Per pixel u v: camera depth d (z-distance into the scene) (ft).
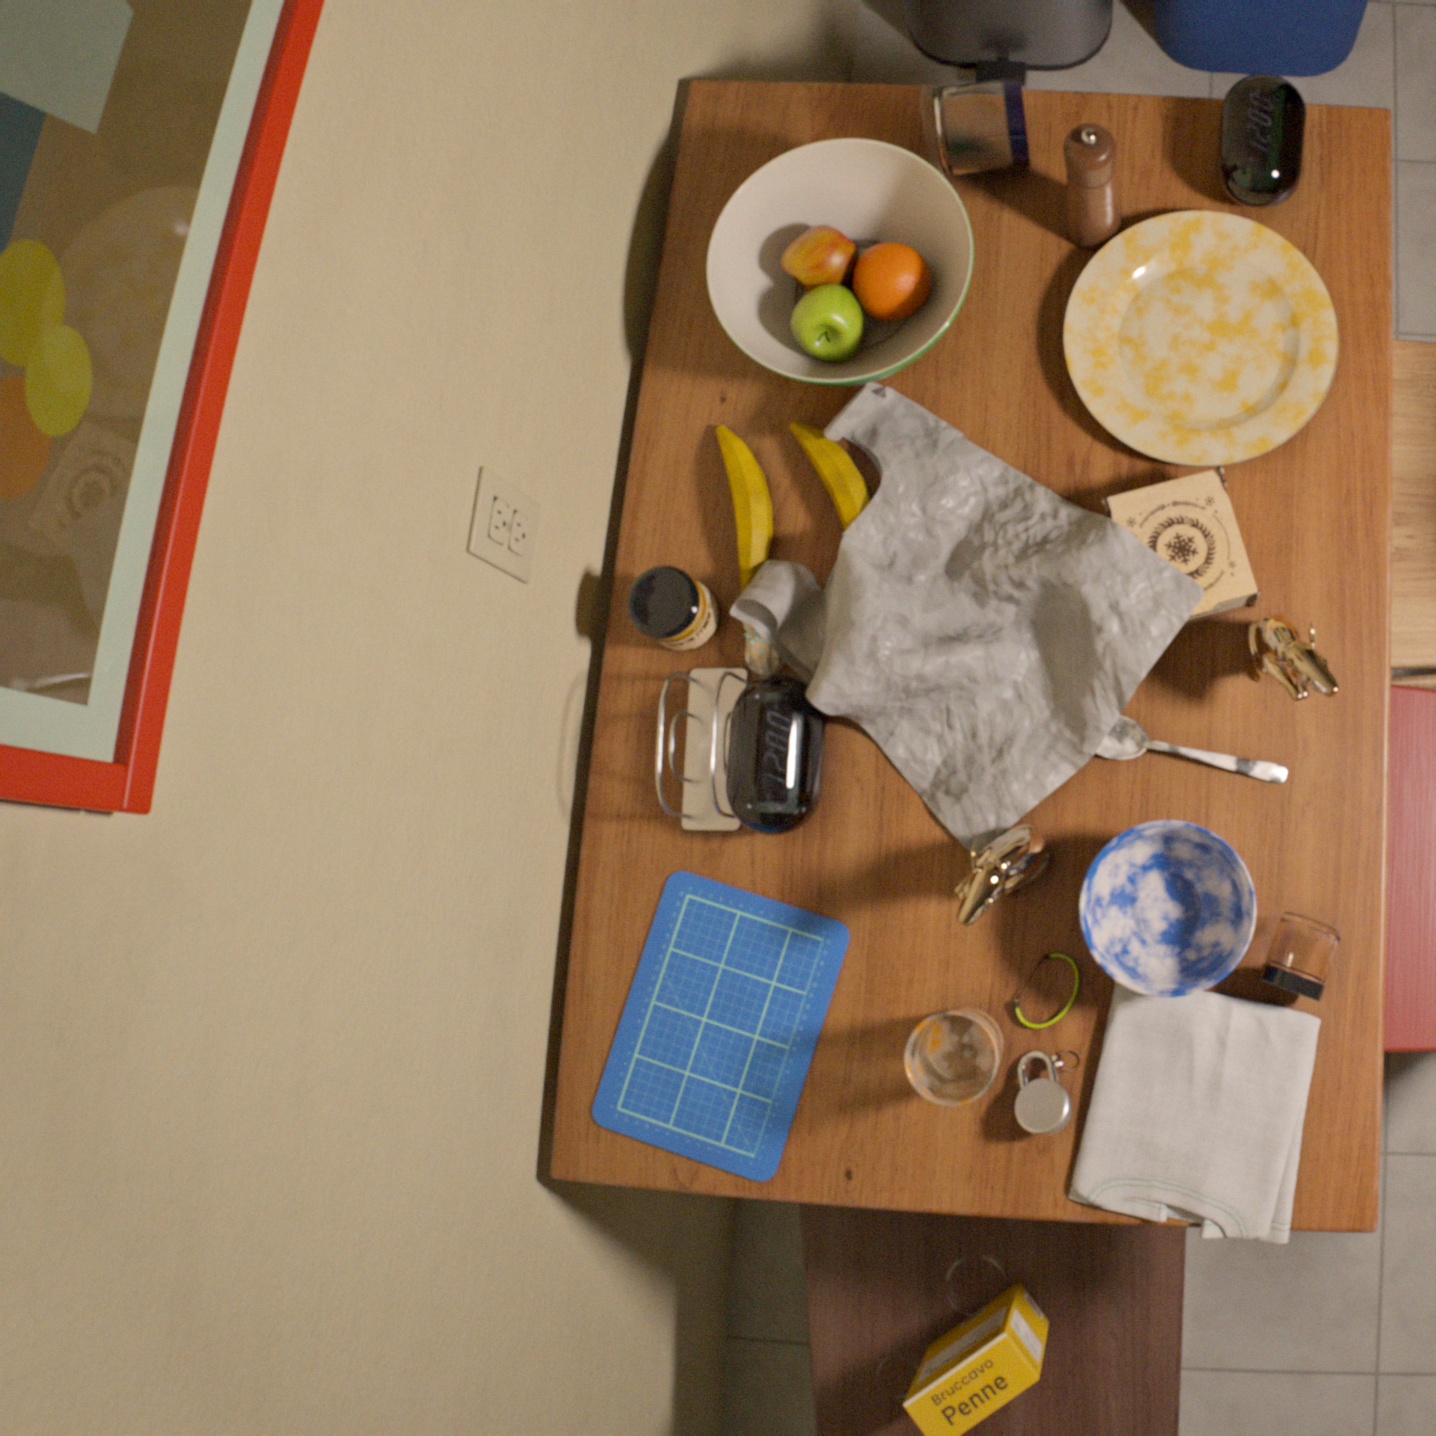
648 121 4.546
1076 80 7.515
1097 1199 3.893
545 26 3.694
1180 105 4.738
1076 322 4.471
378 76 2.876
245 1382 2.473
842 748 4.220
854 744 4.223
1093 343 4.469
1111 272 4.522
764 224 4.432
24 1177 1.919
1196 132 4.714
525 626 3.834
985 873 3.732
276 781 2.652
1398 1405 5.988
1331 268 4.602
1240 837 4.171
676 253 4.594
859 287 4.344
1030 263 4.595
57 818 2.026
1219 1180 3.902
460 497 3.410
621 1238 4.680
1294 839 4.171
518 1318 3.804
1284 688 4.277
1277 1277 6.122
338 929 2.889
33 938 1.966
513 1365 3.757
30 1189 1.931
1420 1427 5.965
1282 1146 3.921
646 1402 4.916
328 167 2.719
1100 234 4.505
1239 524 4.395
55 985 2.013
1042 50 7.321
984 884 3.717
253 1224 2.538
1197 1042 3.974
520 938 3.851
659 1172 3.921
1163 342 4.517
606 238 4.264
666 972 4.049
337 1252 2.848
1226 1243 6.157
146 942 2.246
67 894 2.047
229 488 2.466
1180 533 4.203
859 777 4.200
